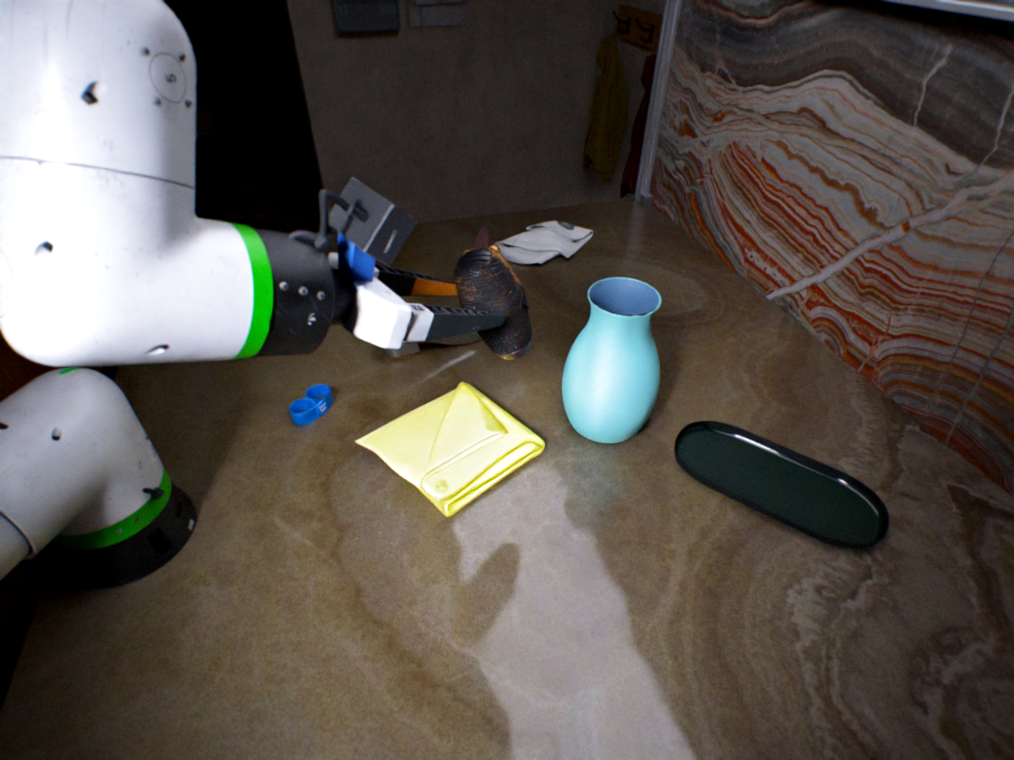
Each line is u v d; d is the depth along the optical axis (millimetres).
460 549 753
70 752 566
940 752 580
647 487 839
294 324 431
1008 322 802
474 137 2812
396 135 2688
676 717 600
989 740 589
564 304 1223
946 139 837
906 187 909
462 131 2776
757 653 654
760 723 597
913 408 966
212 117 4620
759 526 789
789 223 1158
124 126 326
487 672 632
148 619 672
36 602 689
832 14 980
